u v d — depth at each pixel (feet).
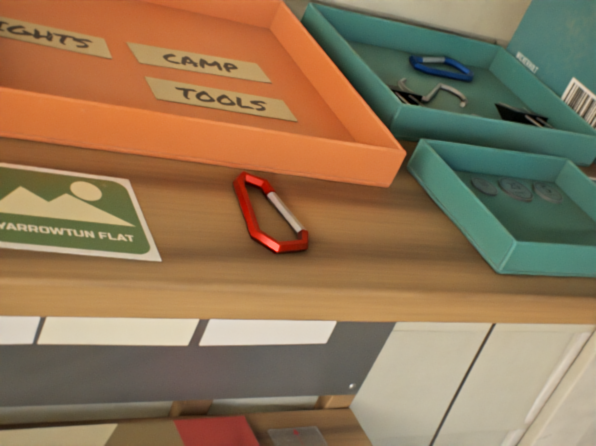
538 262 1.781
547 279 1.814
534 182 2.146
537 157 2.117
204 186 1.607
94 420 2.997
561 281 1.830
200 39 2.077
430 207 1.872
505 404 4.071
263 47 2.180
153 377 2.996
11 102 1.460
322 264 1.551
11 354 2.702
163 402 3.183
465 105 2.383
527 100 2.571
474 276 1.714
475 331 3.650
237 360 3.110
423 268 1.667
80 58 1.784
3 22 1.776
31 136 1.508
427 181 1.914
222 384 3.150
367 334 3.307
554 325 3.849
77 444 2.838
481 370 3.865
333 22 2.393
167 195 1.540
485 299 1.680
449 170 1.867
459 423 3.998
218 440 3.073
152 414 3.190
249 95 1.932
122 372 2.926
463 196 1.830
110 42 1.890
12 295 1.249
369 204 1.784
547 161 2.140
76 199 1.429
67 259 1.310
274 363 3.195
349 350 3.319
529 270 1.784
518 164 2.104
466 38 2.604
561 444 4.323
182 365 3.017
